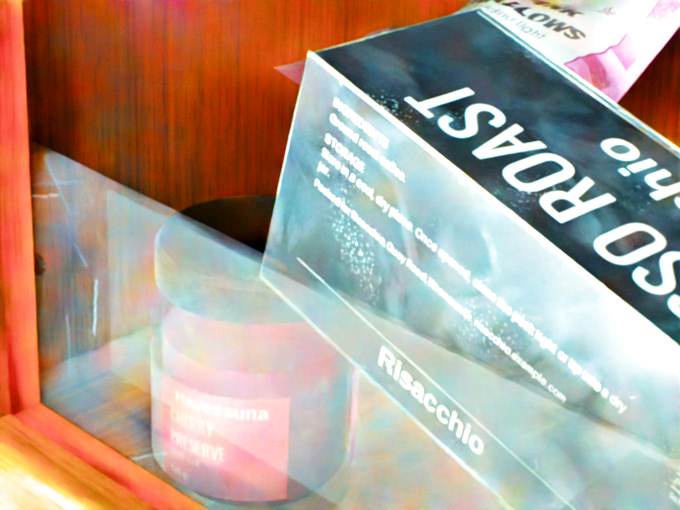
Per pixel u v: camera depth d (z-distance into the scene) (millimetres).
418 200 394
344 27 609
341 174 412
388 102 399
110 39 532
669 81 606
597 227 376
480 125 399
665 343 350
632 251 371
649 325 352
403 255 403
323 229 423
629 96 618
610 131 409
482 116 402
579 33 573
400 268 405
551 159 393
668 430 355
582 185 387
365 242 412
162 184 569
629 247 372
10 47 439
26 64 511
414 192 394
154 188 567
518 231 372
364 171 405
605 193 387
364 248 413
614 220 379
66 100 527
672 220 384
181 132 567
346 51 413
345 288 422
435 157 386
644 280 364
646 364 355
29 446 464
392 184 399
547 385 378
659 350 351
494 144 393
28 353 479
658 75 608
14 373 478
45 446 464
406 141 391
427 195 391
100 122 540
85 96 532
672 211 387
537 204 378
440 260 393
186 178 576
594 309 362
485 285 384
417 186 393
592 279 360
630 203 386
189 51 558
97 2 523
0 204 454
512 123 402
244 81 581
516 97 412
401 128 391
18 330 474
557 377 375
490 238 379
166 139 563
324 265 426
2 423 473
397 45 421
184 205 580
